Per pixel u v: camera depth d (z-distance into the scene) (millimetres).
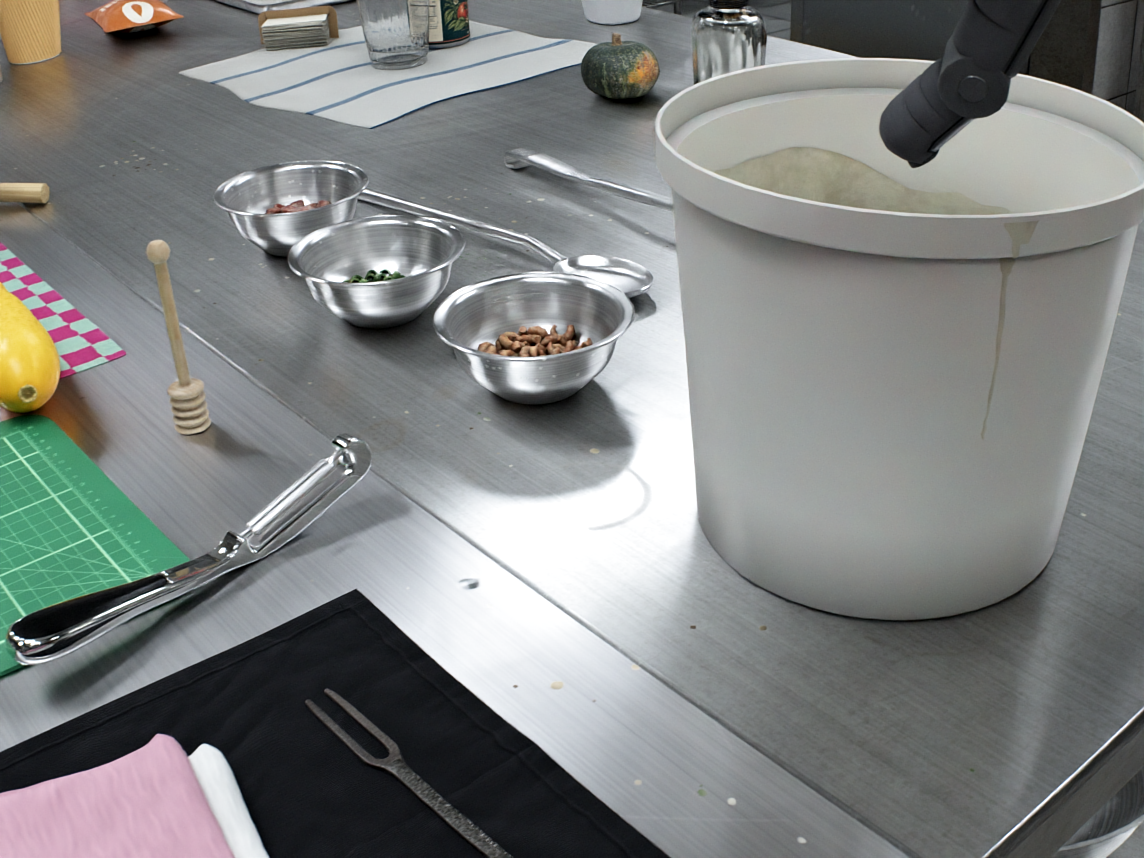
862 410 502
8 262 950
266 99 1282
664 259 899
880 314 478
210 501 659
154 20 1563
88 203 1053
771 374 517
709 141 600
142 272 920
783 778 481
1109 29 2461
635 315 825
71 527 638
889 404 497
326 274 851
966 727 498
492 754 496
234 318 846
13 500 661
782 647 546
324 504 634
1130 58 2554
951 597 549
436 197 1020
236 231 979
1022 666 527
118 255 950
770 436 533
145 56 1482
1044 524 554
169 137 1197
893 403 496
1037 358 490
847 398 502
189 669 545
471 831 460
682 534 620
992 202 626
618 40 1215
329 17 1479
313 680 537
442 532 629
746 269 502
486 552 616
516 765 490
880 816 461
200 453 700
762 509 556
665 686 529
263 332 826
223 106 1275
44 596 589
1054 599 563
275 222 892
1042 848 479
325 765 494
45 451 704
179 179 1091
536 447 693
